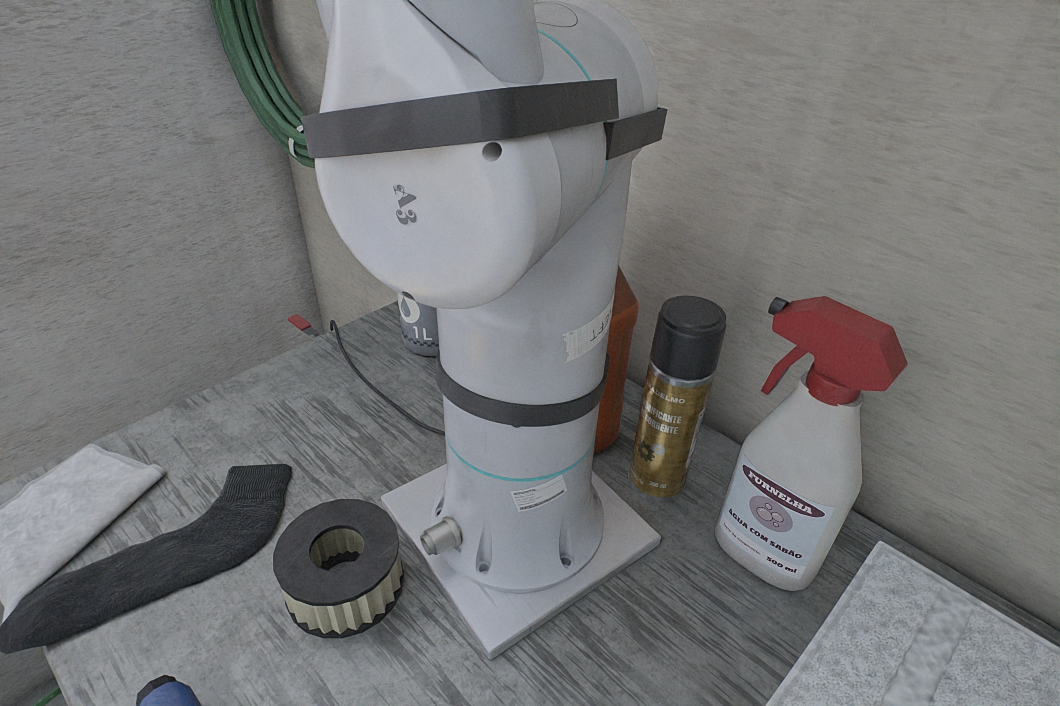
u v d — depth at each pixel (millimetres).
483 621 527
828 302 460
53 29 888
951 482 573
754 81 545
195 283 1192
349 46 266
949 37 441
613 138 341
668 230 672
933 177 482
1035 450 513
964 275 496
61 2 881
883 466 613
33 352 1050
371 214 308
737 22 534
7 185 928
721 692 502
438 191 283
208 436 700
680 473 625
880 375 435
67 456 673
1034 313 474
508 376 428
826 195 543
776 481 515
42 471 656
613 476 670
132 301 1125
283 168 1214
